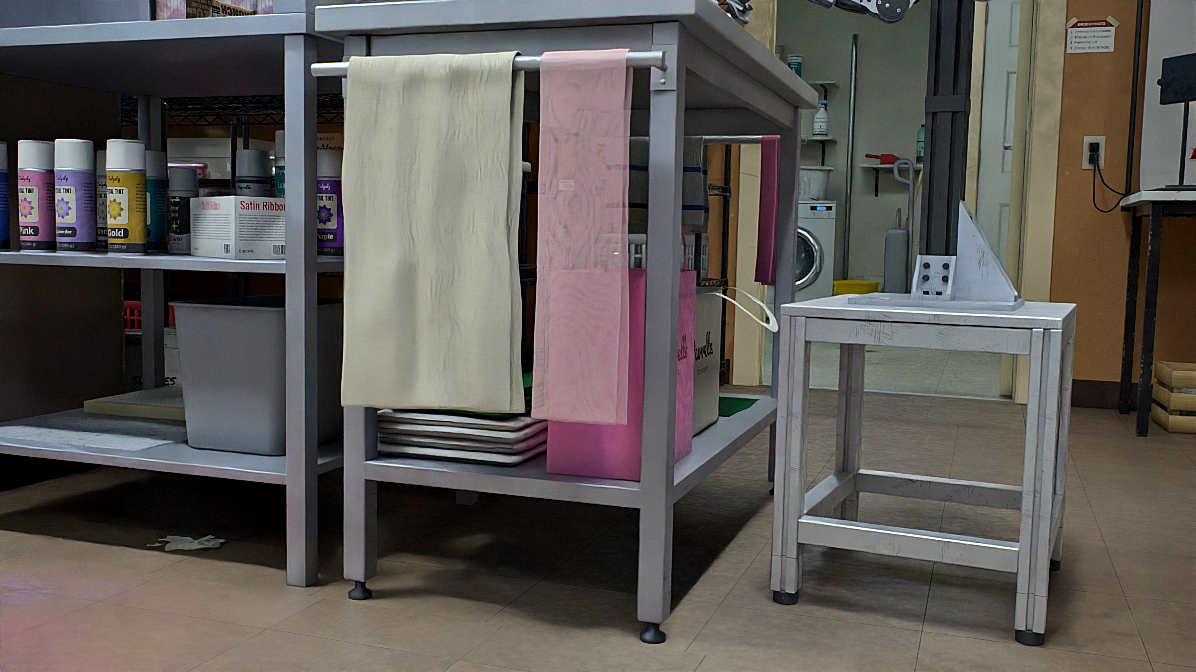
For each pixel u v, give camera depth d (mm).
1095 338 3923
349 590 1740
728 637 1597
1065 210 3922
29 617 1615
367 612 1668
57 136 2432
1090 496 2547
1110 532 2230
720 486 2567
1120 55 3825
